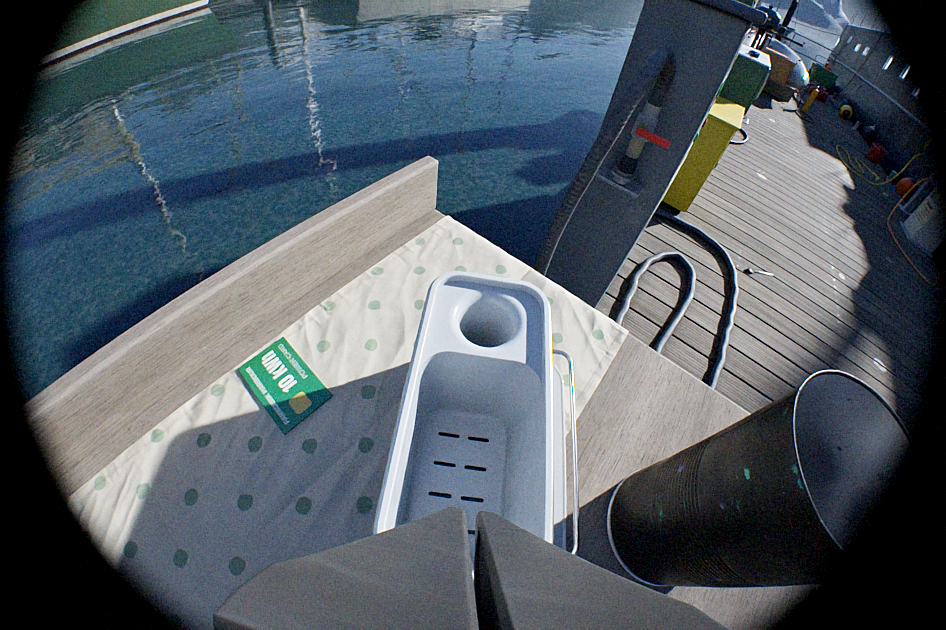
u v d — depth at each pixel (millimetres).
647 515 207
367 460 272
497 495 253
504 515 233
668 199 2044
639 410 329
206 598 179
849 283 1871
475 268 432
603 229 1216
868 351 1485
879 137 5003
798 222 2277
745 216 2194
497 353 224
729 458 157
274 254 311
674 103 853
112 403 228
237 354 317
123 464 226
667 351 1383
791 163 3083
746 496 134
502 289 261
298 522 231
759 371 1351
